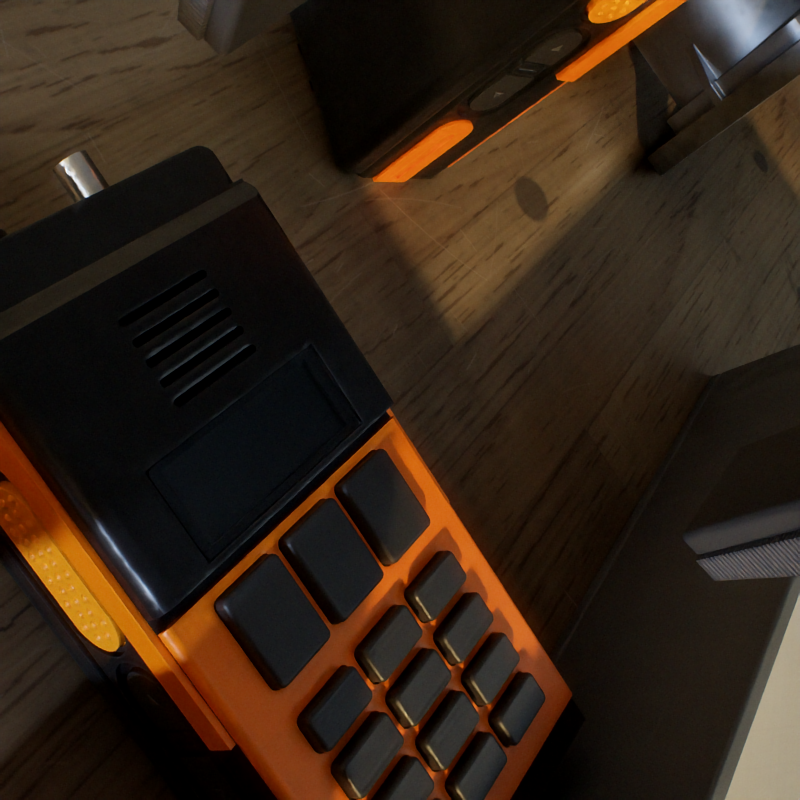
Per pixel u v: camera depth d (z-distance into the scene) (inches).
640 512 10.34
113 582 5.14
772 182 15.27
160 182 6.03
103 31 7.97
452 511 6.80
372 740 5.73
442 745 6.05
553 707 6.92
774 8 10.76
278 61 9.14
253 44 9.00
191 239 5.83
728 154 14.58
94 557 5.11
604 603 9.18
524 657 6.87
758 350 13.34
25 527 5.47
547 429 10.01
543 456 9.84
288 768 5.43
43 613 6.02
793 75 10.48
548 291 10.73
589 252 11.46
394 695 5.95
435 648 6.36
